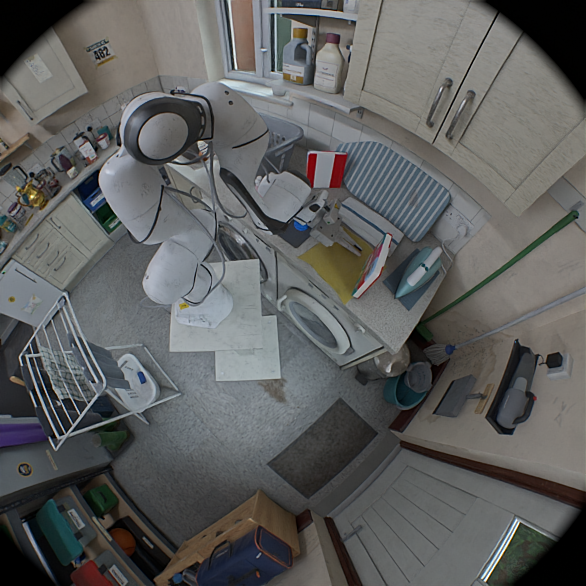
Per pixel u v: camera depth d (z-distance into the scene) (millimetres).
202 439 1432
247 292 867
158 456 1353
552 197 388
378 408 1527
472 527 436
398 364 1265
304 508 1252
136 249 1971
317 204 613
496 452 505
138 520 1019
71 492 764
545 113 185
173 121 210
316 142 1074
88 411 978
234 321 828
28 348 1550
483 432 647
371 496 1158
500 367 827
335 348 1257
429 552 482
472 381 940
